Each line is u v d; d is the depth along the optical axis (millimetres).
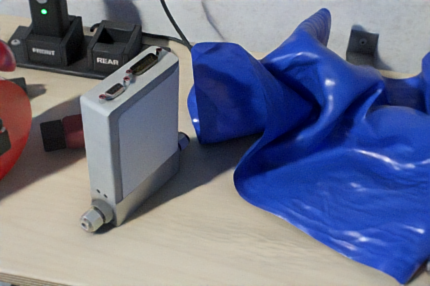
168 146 540
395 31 689
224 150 599
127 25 676
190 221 538
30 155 583
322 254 521
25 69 669
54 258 506
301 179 565
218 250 519
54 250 511
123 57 644
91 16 747
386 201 531
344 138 585
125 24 677
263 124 589
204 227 534
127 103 459
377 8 675
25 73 664
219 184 569
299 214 536
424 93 621
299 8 691
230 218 542
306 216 535
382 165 573
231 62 549
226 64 551
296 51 550
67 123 583
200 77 558
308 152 584
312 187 552
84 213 519
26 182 560
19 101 529
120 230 528
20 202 544
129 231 528
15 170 569
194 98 619
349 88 539
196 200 555
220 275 502
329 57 542
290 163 586
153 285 493
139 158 508
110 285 491
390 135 555
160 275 499
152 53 491
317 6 686
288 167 584
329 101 541
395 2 667
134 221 535
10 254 506
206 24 726
